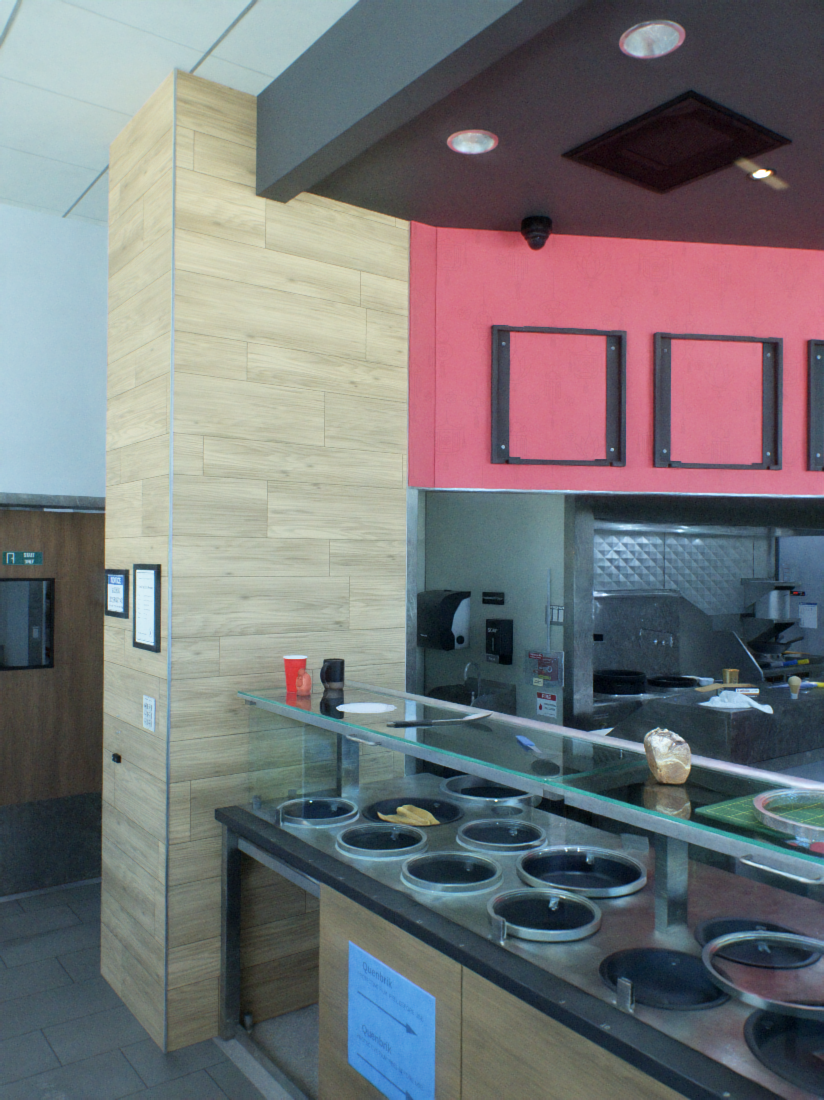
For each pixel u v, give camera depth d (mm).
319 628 3624
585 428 4047
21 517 4724
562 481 4030
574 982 1989
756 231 3975
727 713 3910
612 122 2998
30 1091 3003
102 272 4835
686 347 4117
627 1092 1777
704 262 4132
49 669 4807
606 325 4064
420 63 2588
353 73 2885
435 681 5925
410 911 2383
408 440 3886
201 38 3079
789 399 4187
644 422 4086
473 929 2270
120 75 3320
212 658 3351
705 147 3155
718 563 8436
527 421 4009
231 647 3396
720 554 8458
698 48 2562
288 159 3242
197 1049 3268
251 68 3266
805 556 9966
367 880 2610
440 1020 2268
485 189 3548
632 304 4082
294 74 3212
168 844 3246
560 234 4031
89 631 4932
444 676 5848
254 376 3454
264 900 3477
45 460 4660
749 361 4160
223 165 3379
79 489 4762
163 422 3319
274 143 3334
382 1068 2477
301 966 3573
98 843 4958
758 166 3322
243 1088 3030
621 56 2605
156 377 3385
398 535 3857
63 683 4849
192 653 3304
